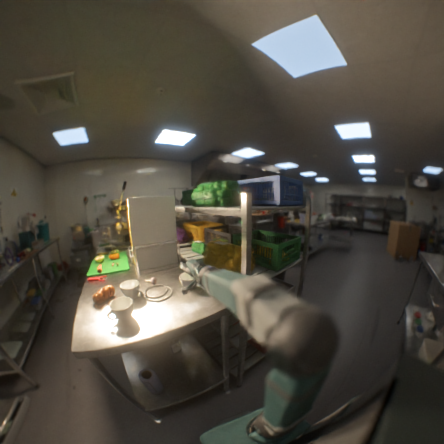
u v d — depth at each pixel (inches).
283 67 31.69
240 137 100.29
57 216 87.38
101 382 22.21
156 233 36.92
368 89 24.83
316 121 65.85
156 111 59.16
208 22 14.23
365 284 75.13
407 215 114.99
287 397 4.59
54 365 15.48
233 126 83.05
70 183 92.29
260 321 7.39
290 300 7.89
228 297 10.97
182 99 52.89
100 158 105.85
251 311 8.17
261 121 75.30
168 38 18.34
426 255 23.44
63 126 39.38
